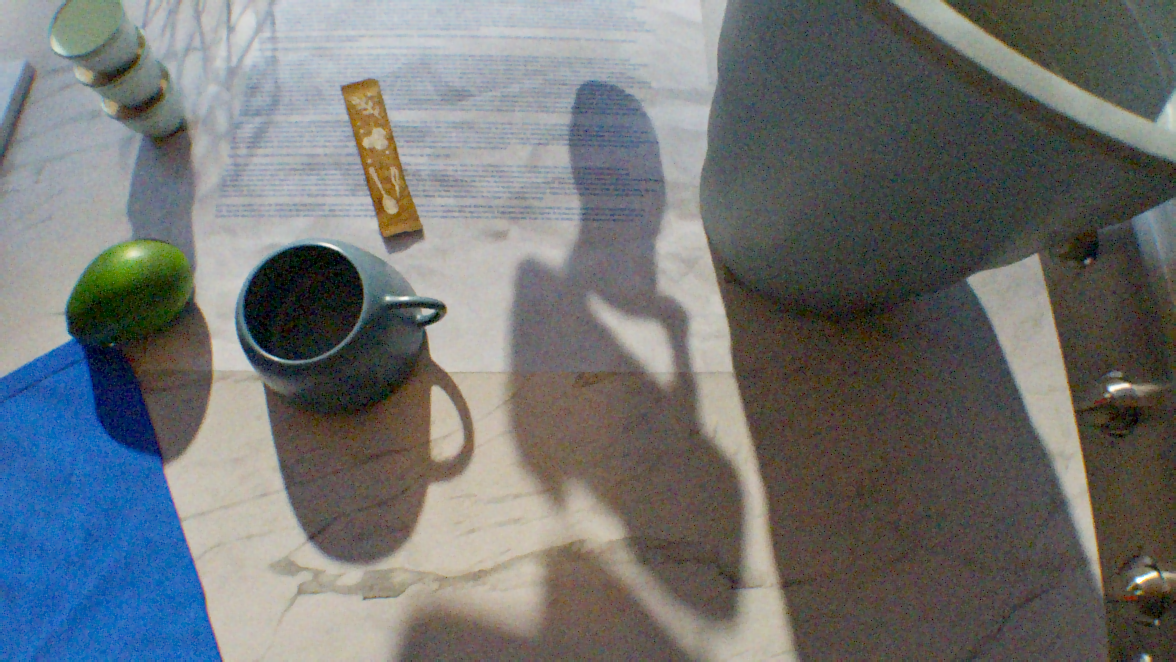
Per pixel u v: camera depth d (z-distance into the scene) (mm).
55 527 394
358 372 398
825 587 429
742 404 466
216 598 395
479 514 428
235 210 484
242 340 381
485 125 525
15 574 379
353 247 410
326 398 406
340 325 456
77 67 418
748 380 473
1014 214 253
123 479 409
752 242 434
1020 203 243
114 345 442
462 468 436
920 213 285
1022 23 405
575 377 463
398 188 493
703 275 497
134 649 375
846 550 439
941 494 456
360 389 413
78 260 461
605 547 427
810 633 419
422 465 435
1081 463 472
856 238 331
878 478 457
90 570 388
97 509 401
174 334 449
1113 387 531
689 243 505
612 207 510
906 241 313
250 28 542
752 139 338
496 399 453
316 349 449
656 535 432
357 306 461
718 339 481
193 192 486
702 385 469
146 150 495
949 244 303
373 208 493
